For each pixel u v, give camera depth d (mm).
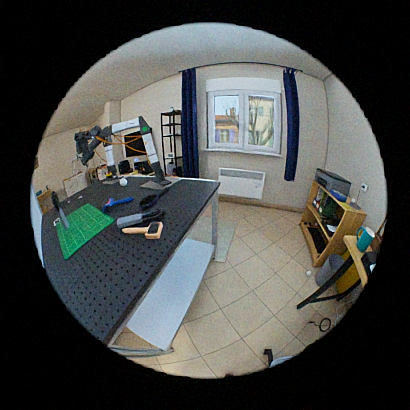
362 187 553
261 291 809
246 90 1341
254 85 1252
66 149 2002
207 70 1296
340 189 804
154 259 291
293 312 550
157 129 2070
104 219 431
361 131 415
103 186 870
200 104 1649
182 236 399
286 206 1936
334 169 1128
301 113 1206
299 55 431
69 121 1378
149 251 314
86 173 3122
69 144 2063
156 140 2184
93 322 83
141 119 570
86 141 449
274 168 1760
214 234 1004
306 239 1252
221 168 1959
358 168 613
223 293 834
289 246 1228
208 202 676
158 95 1721
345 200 666
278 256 1127
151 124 2053
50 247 192
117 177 1024
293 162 1375
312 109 1088
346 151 795
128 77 1090
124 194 684
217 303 753
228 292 840
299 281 801
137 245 329
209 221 1744
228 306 724
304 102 1091
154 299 582
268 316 588
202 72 1335
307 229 1352
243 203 2192
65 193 2313
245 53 789
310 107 1087
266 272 977
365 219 494
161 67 1105
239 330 526
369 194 456
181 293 648
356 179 668
